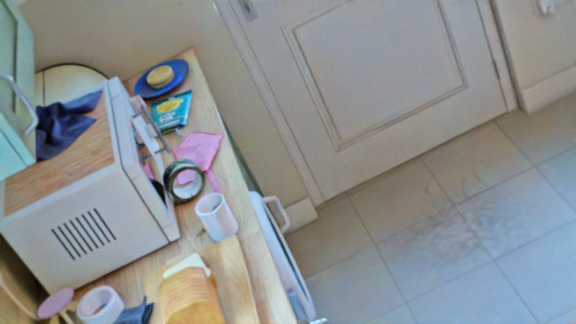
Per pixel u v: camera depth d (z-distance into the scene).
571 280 2.797
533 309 2.768
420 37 3.268
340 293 3.143
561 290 2.782
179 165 2.266
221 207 2.078
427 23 3.244
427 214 3.279
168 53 2.985
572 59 3.410
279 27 3.102
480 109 3.503
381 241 3.265
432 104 3.439
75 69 2.846
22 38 1.985
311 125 3.348
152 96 2.788
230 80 3.096
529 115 3.482
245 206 2.200
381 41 3.236
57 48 2.881
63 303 2.091
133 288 2.125
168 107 2.703
